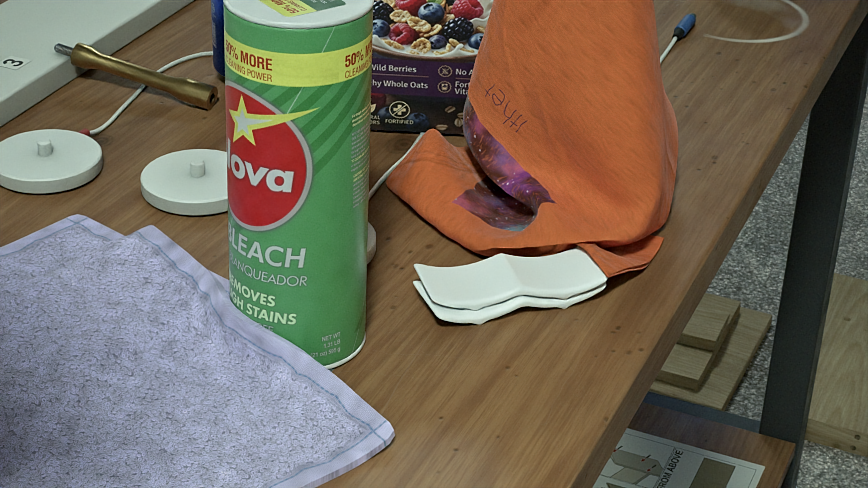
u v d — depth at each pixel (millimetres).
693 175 996
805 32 1188
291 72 729
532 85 902
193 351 810
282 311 788
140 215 934
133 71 1054
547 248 889
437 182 936
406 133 1032
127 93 1068
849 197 2797
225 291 819
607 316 860
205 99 1042
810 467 2164
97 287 844
